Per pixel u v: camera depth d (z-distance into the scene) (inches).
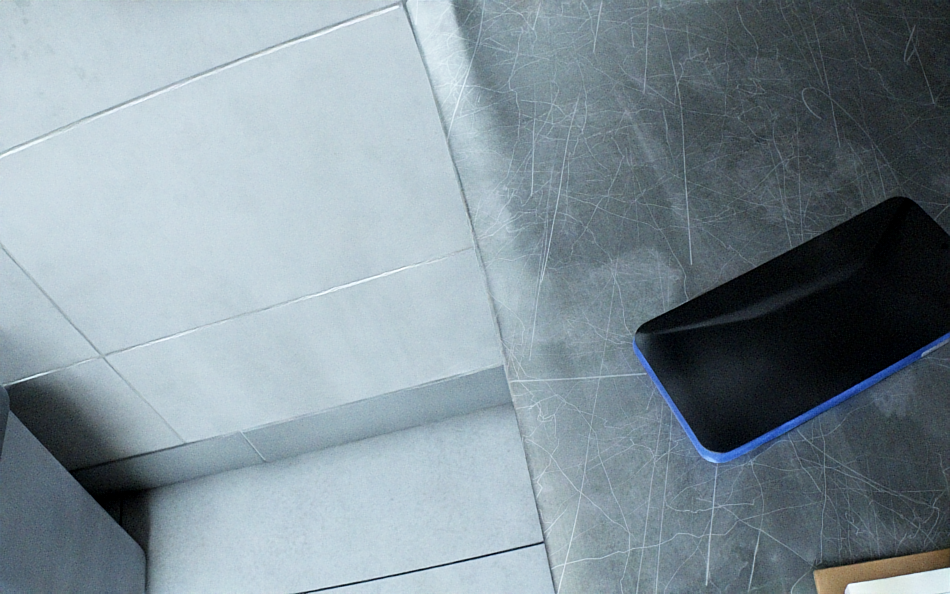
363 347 39.35
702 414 12.60
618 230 15.80
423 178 31.73
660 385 13.29
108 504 49.08
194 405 42.48
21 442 36.73
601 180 16.70
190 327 37.88
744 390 12.53
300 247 34.31
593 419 13.72
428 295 36.75
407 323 38.14
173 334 38.32
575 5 20.39
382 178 31.68
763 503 11.70
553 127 18.12
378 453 44.31
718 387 12.75
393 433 44.69
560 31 19.99
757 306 13.28
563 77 18.96
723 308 13.53
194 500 46.97
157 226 33.19
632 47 18.69
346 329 38.32
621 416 13.54
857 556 10.62
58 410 42.55
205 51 27.32
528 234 16.62
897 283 12.38
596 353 14.44
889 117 14.69
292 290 36.24
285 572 42.14
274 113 29.31
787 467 11.85
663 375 13.28
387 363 40.34
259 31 26.82
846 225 13.41
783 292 13.22
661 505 12.37
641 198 16.03
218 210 32.67
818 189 14.47
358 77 28.26
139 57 27.38
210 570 43.84
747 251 14.36
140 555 45.09
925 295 12.04
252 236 33.77
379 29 26.86
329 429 44.24
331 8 26.24
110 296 36.17
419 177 31.69
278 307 37.04
